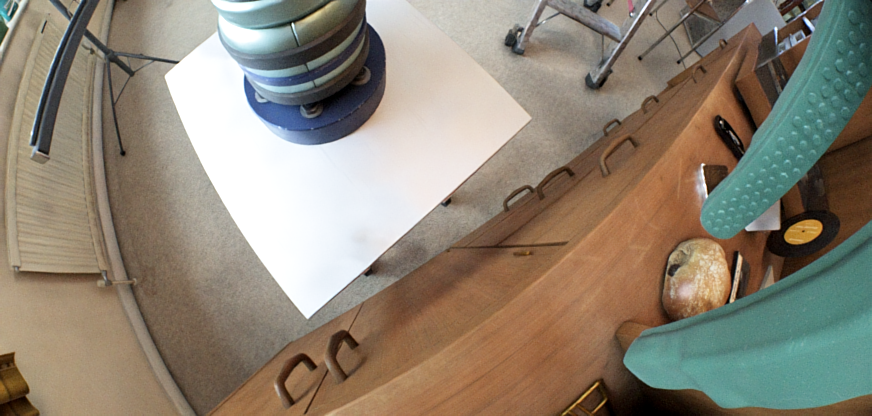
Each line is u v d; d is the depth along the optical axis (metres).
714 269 0.188
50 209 0.369
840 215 0.175
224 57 0.324
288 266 0.286
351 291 0.876
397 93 0.346
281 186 0.302
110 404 0.318
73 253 0.437
